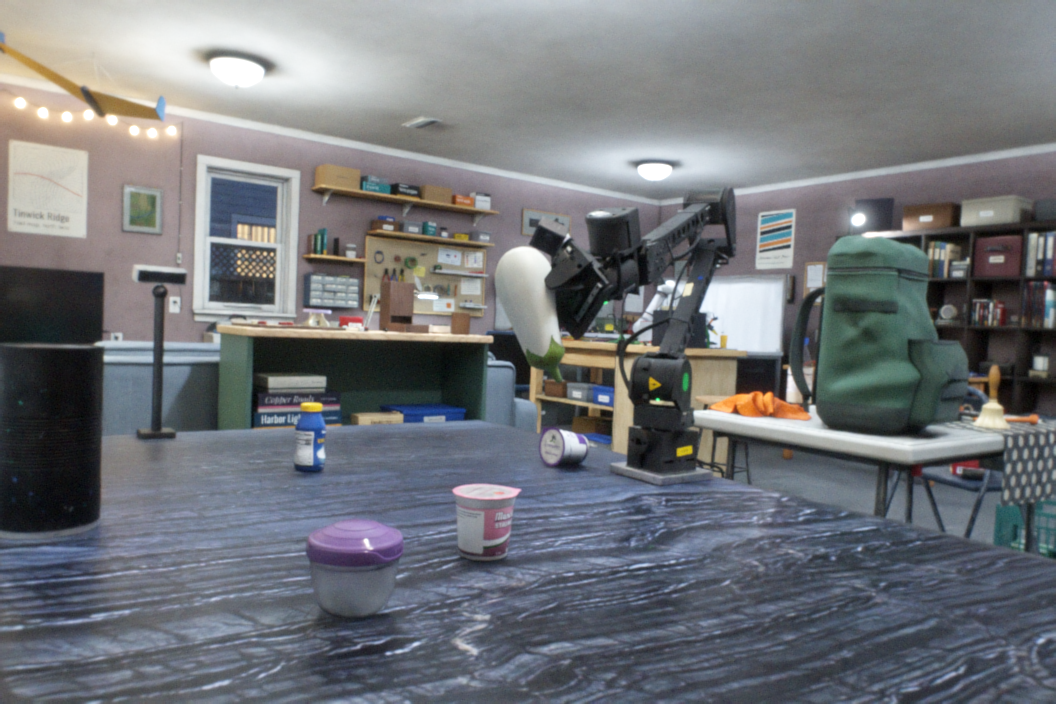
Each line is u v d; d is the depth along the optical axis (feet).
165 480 3.528
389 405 9.514
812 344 23.025
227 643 1.825
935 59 12.930
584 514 3.252
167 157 18.246
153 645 1.796
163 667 1.688
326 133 20.164
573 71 14.383
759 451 20.328
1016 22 11.312
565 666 1.786
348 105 17.401
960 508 14.377
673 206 27.710
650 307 21.914
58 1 12.189
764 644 1.967
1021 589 2.513
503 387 11.073
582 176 24.304
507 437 5.367
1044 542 12.134
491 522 2.529
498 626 2.004
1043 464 6.339
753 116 16.784
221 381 8.505
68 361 2.586
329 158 20.626
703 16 11.616
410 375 9.981
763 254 24.496
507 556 2.613
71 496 2.620
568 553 2.680
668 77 14.473
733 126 17.663
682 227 4.107
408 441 4.988
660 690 1.689
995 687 1.781
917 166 20.448
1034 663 1.927
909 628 2.124
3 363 2.540
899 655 1.937
